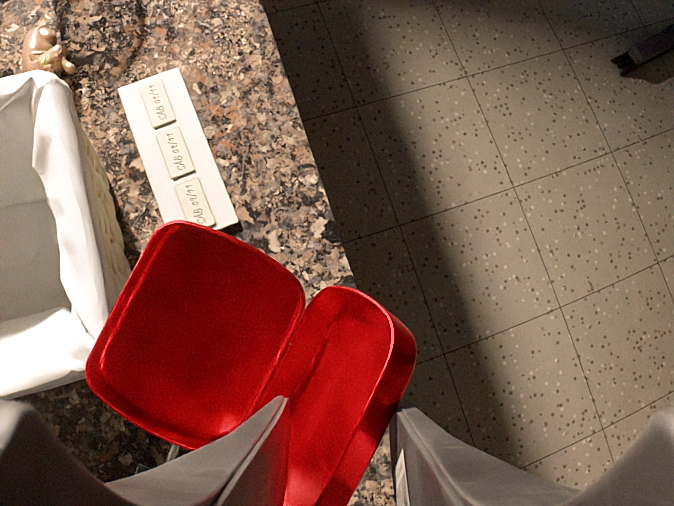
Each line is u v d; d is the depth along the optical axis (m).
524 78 1.438
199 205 0.409
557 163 1.355
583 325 1.209
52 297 0.373
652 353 1.184
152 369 0.160
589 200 1.321
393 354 0.110
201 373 0.160
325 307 0.155
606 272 1.256
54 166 0.278
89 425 0.354
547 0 1.530
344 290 0.146
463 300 1.228
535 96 1.420
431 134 1.372
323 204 0.418
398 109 1.394
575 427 1.123
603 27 1.507
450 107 1.400
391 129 1.374
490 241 1.280
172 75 0.447
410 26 1.481
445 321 1.210
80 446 0.349
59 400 0.359
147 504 0.050
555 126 1.391
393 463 0.112
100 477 0.342
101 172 0.406
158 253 0.169
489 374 1.168
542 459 1.098
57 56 0.426
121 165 0.423
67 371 0.240
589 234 1.290
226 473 0.070
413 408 0.108
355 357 0.134
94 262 0.260
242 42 0.464
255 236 0.408
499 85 1.428
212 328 0.163
